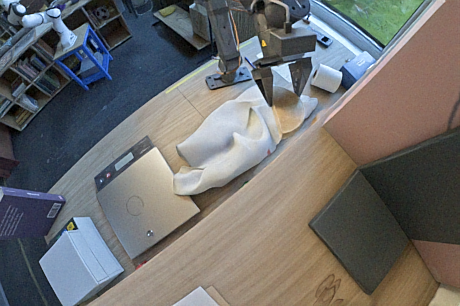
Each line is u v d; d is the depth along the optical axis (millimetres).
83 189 607
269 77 322
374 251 109
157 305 109
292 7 224
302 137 144
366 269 106
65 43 1211
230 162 550
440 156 61
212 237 124
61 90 1844
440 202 70
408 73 60
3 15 1783
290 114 364
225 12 473
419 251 110
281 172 137
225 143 609
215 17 474
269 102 384
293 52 253
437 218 76
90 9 1565
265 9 258
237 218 128
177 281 115
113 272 471
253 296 111
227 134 608
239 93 710
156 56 1926
